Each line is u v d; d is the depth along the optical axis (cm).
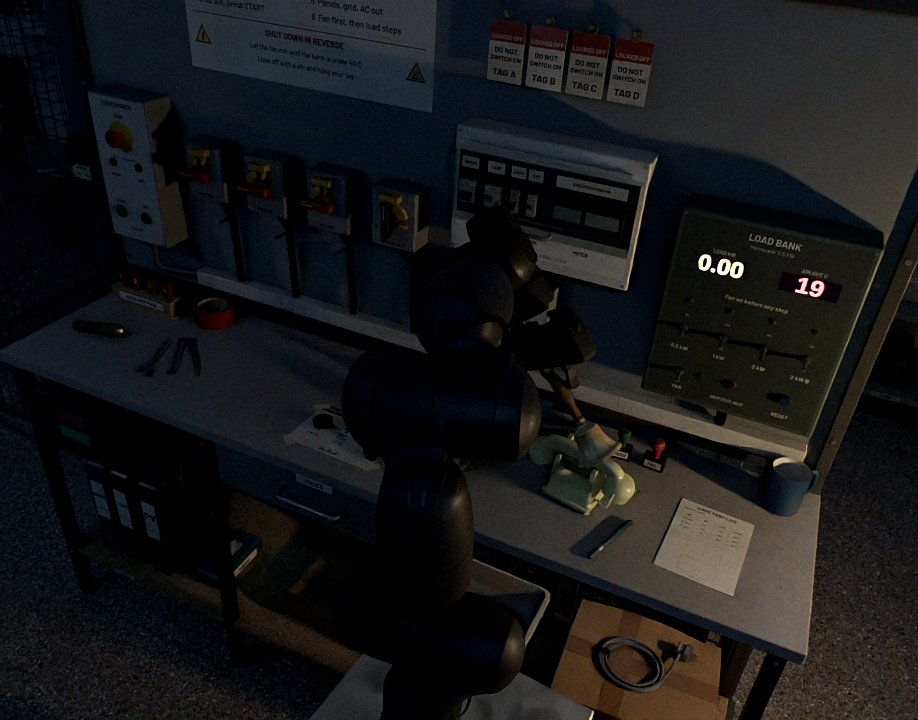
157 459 182.2
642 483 162.7
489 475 161.3
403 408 80.0
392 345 193.6
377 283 186.6
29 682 207.5
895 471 311.7
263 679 213.3
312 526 234.5
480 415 79.2
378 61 158.8
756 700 140.5
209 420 169.9
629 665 180.5
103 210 216.8
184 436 176.1
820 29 124.6
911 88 123.4
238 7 166.2
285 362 191.2
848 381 150.5
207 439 168.5
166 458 180.5
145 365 185.5
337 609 97.3
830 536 277.3
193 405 174.0
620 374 170.9
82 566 226.9
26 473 274.5
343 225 173.7
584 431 128.0
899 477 308.6
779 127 134.0
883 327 141.4
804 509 159.5
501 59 145.9
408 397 79.9
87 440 190.7
